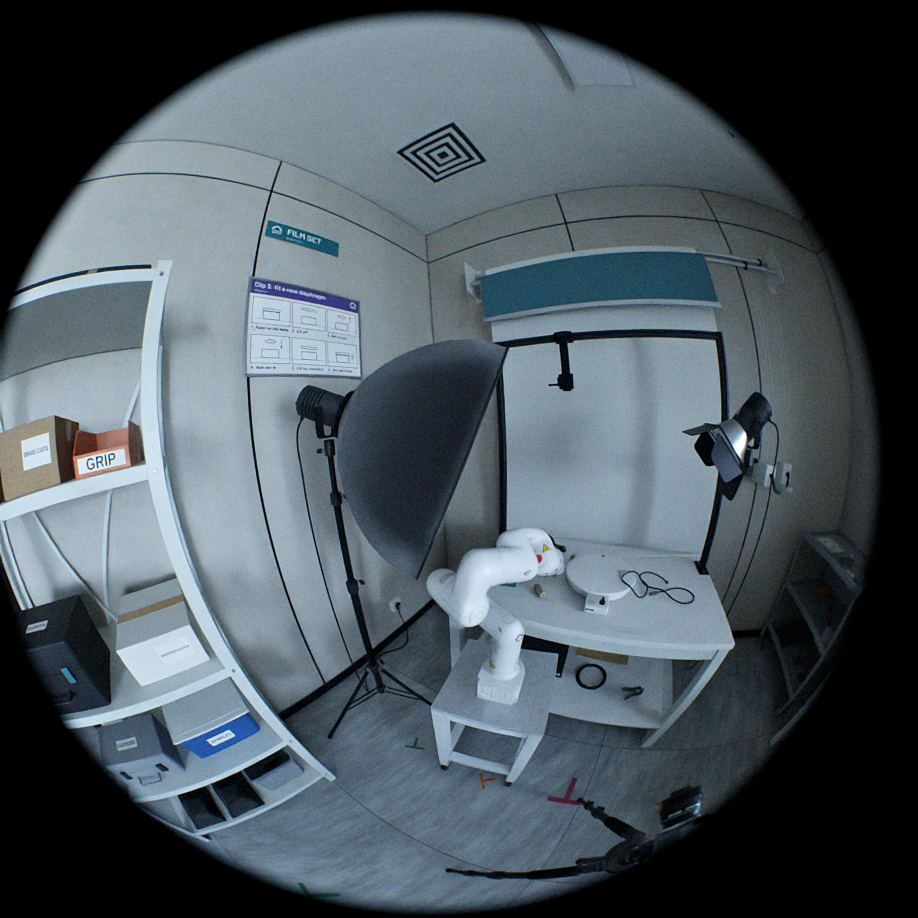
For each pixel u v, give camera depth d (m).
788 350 0.441
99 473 0.249
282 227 0.796
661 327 0.914
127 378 0.456
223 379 0.762
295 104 0.290
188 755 0.231
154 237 0.363
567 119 0.412
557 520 1.429
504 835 0.275
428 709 1.019
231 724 0.396
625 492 1.181
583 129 0.445
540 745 0.712
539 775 0.550
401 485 0.585
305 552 1.084
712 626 0.451
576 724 0.771
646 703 0.606
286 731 0.477
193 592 0.374
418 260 1.597
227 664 0.401
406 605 1.680
